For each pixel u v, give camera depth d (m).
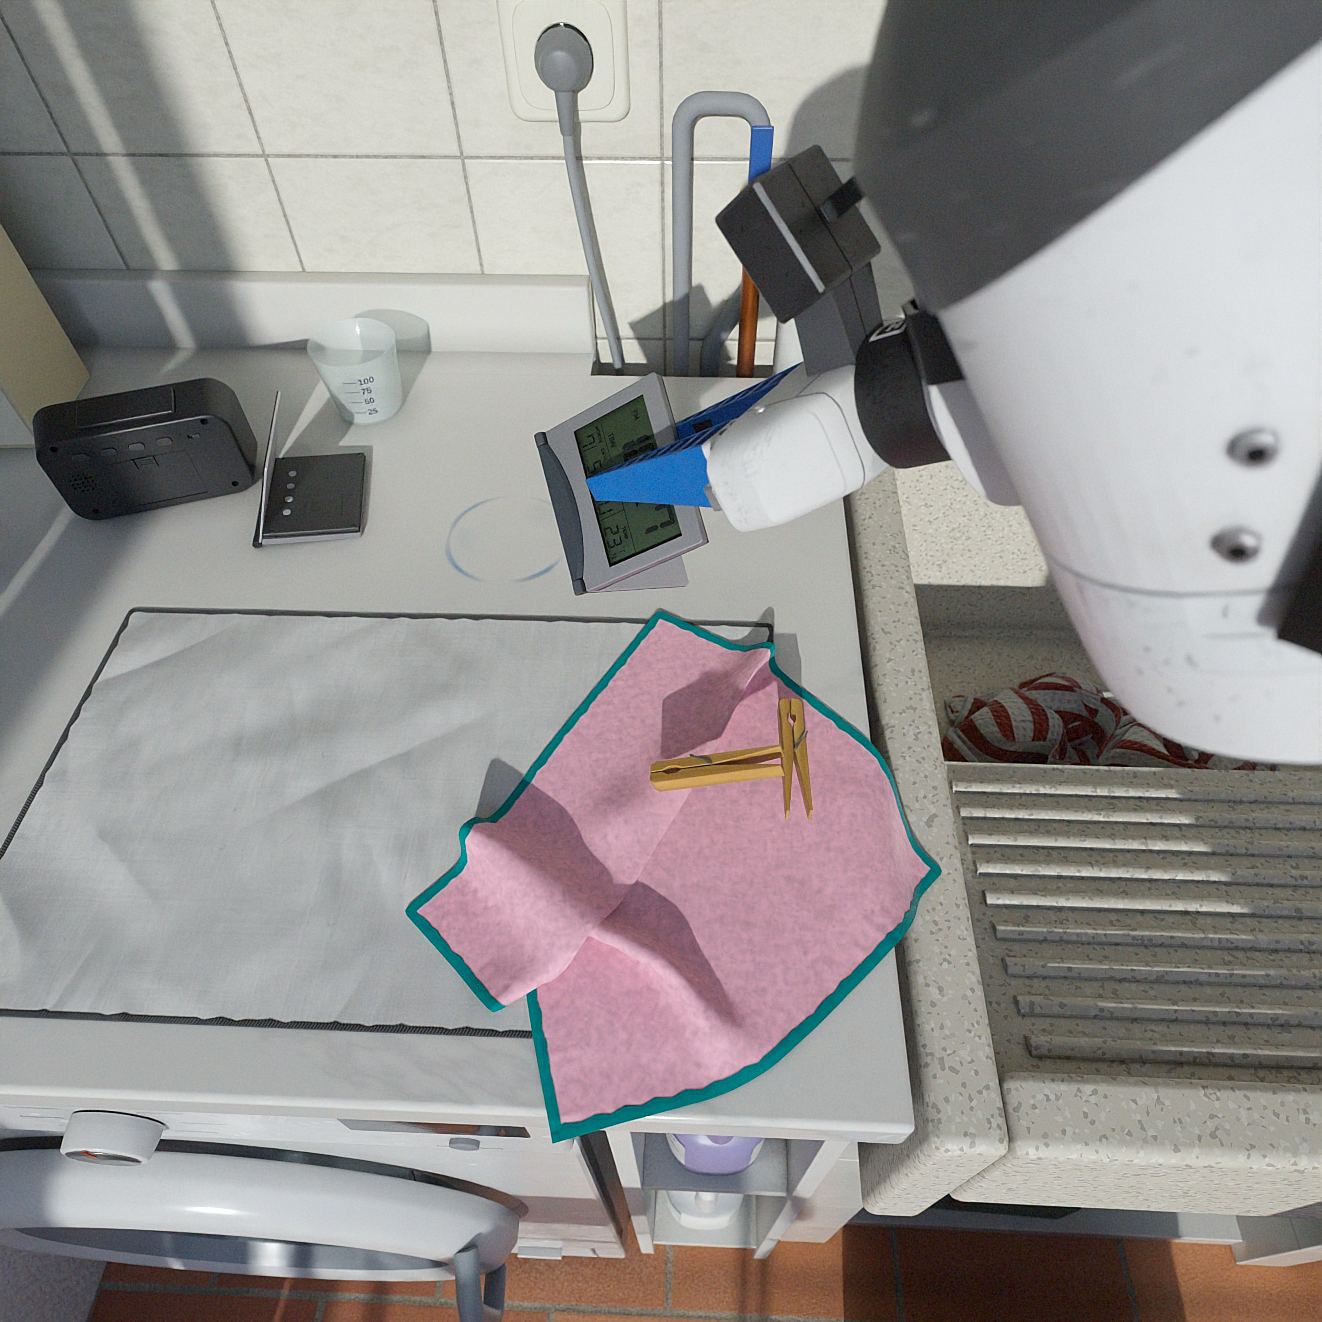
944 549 0.923
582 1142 0.611
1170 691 0.181
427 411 0.739
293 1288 1.124
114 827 0.509
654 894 0.479
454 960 0.459
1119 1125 0.447
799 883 0.483
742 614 0.601
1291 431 0.133
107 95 0.663
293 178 0.704
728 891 0.480
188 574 0.630
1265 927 0.560
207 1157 0.614
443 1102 0.421
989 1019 0.510
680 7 0.605
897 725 0.594
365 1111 0.426
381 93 0.654
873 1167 0.578
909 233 0.149
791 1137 0.431
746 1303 1.109
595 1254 1.116
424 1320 1.103
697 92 0.617
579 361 0.780
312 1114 0.436
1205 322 0.127
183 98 0.662
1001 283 0.141
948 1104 0.454
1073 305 0.135
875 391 0.307
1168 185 0.118
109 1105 0.439
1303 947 0.544
